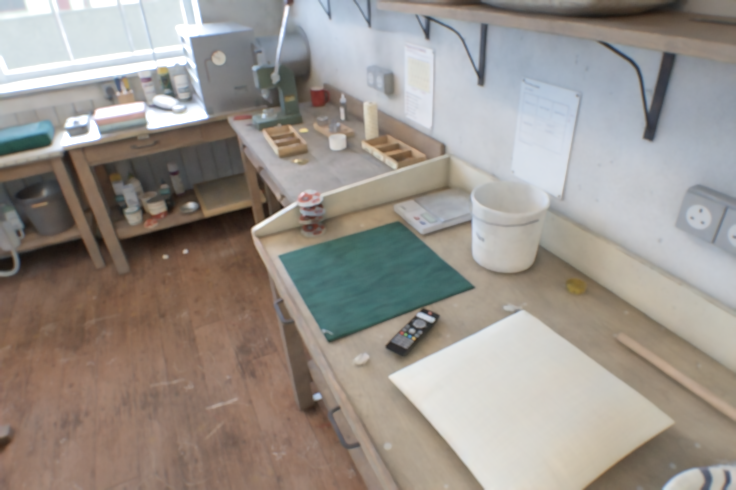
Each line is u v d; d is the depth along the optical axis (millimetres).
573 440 741
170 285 2653
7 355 2208
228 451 1721
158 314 2435
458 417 803
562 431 753
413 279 1256
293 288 1254
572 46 1102
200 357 2151
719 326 929
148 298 2557
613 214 1131
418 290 1214
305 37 2788
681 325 1010
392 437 849
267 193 2974
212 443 1753
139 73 2722
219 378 2035
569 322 1085
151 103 2812
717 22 699
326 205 1550
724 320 916
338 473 1628
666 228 1009
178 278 2710
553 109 1208
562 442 738
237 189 3161
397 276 1272
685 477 488
